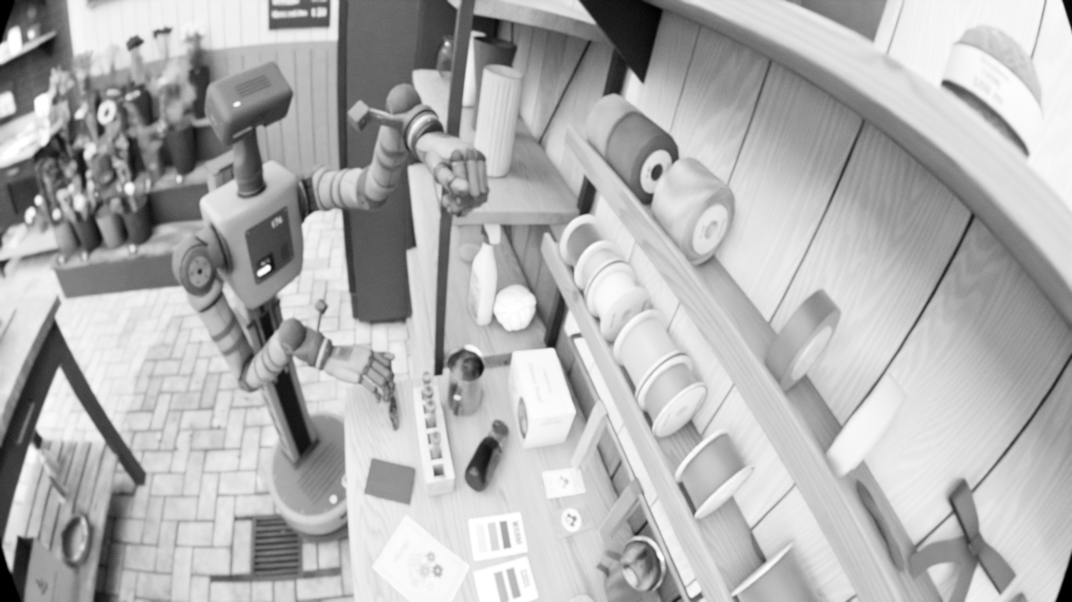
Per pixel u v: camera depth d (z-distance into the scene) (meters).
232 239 0.642
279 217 0.741
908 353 0.262
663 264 0.466
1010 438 0.149
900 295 0.271
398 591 0.572
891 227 0.277
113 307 1.530
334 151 2.725
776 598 0.312
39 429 0.820
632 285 0.625
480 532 0.687
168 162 1.875
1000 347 0.167
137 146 1.680
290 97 0.642
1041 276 0.090
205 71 1.795
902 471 0.260
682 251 0.453
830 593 0.323
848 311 0.331
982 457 0.176
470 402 0.841
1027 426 0.133
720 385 0.519
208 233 0.603
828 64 0.166
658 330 0.558
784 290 0.414
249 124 0.569
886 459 0.279
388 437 0.774
